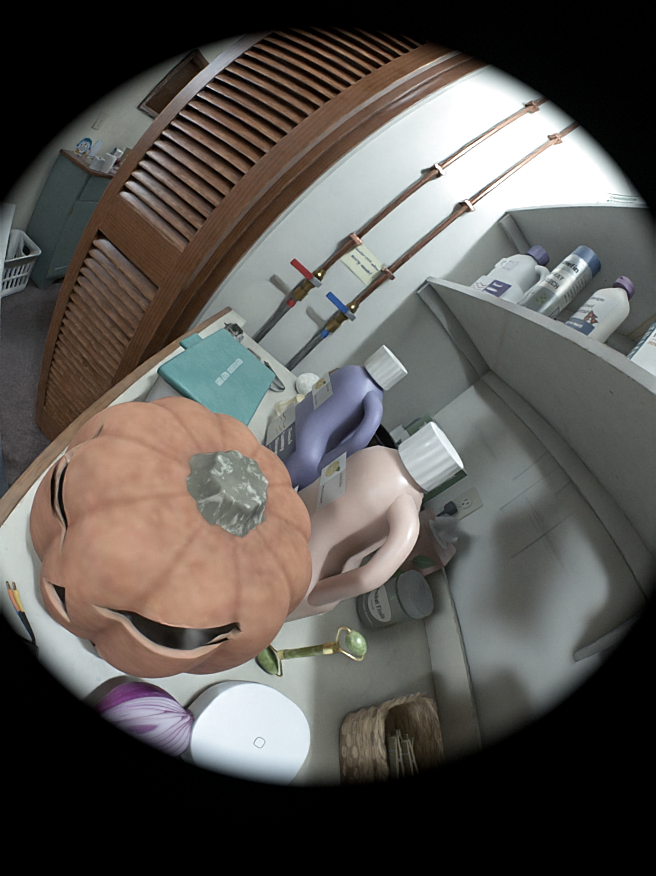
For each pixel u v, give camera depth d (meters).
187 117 0.348
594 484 0.385
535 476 0.534
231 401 0.314
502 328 0.454
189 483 0.119
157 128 0.353
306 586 0.144
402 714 0.233
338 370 0.454
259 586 0.112
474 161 0.533
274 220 0.590
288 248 0.701
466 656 0.373
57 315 0.571
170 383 0.264
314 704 0.211
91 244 0.485
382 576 0.202
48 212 0.855
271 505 0.151
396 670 0.323
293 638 0.273
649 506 0.194
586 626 0.241
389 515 0.239
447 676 0.335
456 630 0.401
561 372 0.321
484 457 0.693
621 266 0.328
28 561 0.126
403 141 0.526
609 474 0.312
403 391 0.924
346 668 0.279
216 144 0.392
